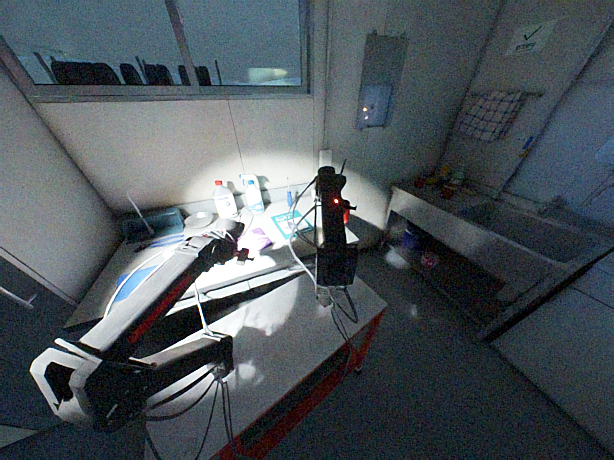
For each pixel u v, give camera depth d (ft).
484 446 2.972
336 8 2.821
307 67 3.202
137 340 0.879
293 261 2.696
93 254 2.567
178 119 2.823
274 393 1.626
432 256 5.174
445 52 3.852
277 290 2.502
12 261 1.717
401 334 4.394
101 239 2.763
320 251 1.202
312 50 2.999
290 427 2.730
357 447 2.983
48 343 2.282
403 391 3.542
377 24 3.132
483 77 4.269
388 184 5.347
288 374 1.737
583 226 3.427
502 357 3.977
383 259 6.436
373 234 6.416
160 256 2.774
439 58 3.873
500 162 4.335
